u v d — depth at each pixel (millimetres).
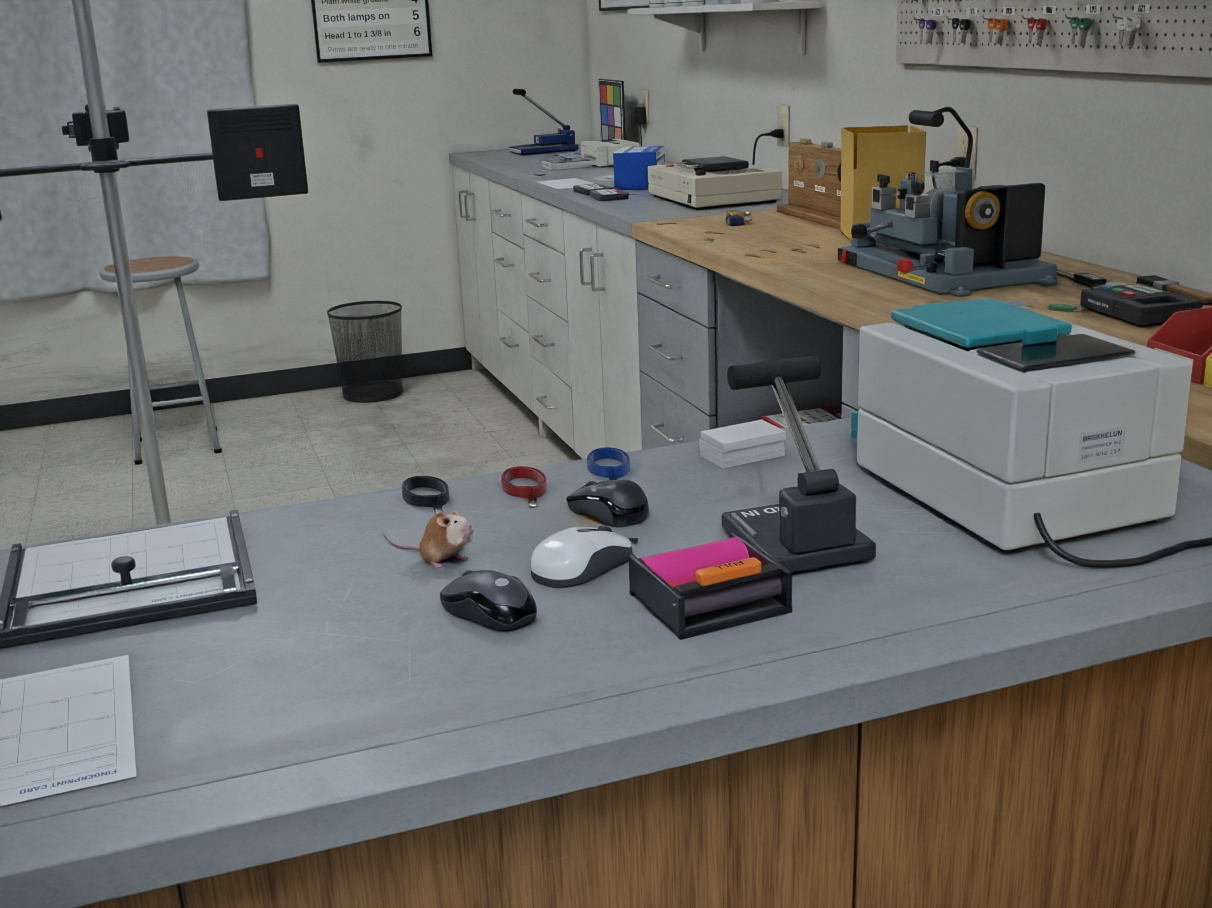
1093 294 2125
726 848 1062
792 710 991
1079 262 2537
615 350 3518
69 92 4502
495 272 4668
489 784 918
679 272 2998
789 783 1064
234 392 5075
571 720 970
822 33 3387
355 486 4082
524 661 1061
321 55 4801
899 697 1024
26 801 893
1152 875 1260
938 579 1178
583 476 1479
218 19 4583
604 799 1005
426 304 5238
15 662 1094
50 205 4589
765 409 2988
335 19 4779
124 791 901
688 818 1039
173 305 4901
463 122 5068
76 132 3057
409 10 4860
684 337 3027
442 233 5173
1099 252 2504
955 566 1203
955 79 2864
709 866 1062
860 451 1446
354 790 892
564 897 1020
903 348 1328
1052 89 2562
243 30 4647
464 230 5043
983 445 1218
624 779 957
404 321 5228
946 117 2919
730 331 2896
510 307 4535
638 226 3185
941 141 2951
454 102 5033
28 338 4758
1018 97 2666
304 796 887
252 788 899
